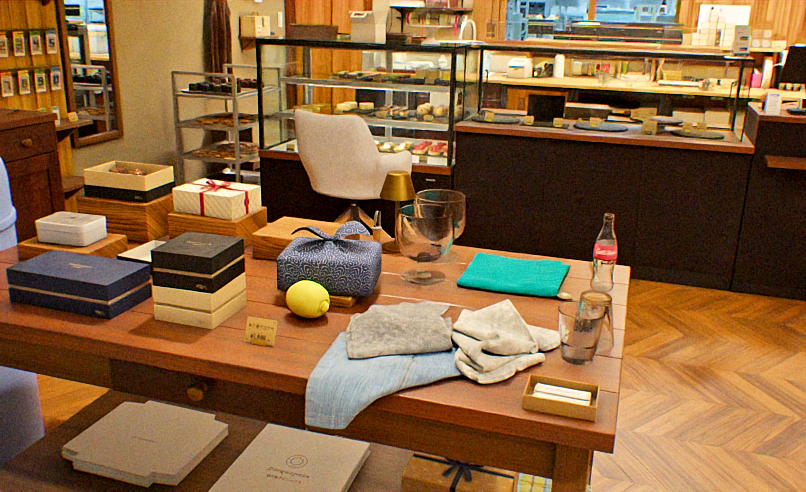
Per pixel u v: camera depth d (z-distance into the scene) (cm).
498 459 124.7
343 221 383.5
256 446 192.5
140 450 188.8
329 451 191.2
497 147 397.6
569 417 115.9
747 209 368.6
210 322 142.8
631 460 237.1
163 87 487.9
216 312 143.7
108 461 184.0
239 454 193.6
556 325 149.1
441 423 126.1
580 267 182.6
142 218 190.2
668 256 386.2
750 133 376.7
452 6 573.8
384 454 195.2
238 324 145.6
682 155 370.1
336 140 349.5
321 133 352.0
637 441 247.6
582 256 400.2
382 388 120.7
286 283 155.9
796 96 482.7
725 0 529.6
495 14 584.3
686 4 537.9
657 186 378.0
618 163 380.7
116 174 191.6
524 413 116.6
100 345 137.9
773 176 360.7
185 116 515.2
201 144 538.1
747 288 378.9
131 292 151.7
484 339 132.3
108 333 140.3
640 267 393.2
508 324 138.6
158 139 489.1
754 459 239.4
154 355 134.6
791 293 373.1
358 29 413.7
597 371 130.7
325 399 122.7
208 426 200.2
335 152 353.2
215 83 484.5
